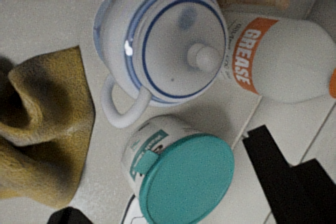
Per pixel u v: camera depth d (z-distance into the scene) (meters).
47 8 0.261
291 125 0.414
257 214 0.412
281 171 0.058
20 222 0.327
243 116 0.462
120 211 0.401
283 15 0.423
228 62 0.314
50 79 0.283
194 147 0.309
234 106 0.442
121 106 0.339
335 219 0.053
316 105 0.396
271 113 0.444
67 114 0.295
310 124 0.395
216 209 0.466
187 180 0.323
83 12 0.278
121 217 0.406
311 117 0.396
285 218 0.051
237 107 0.446
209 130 0.433
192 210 0.349
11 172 0.245
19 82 0.250
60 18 0.270
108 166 0.361
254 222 0.412
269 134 0.068
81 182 0.349
